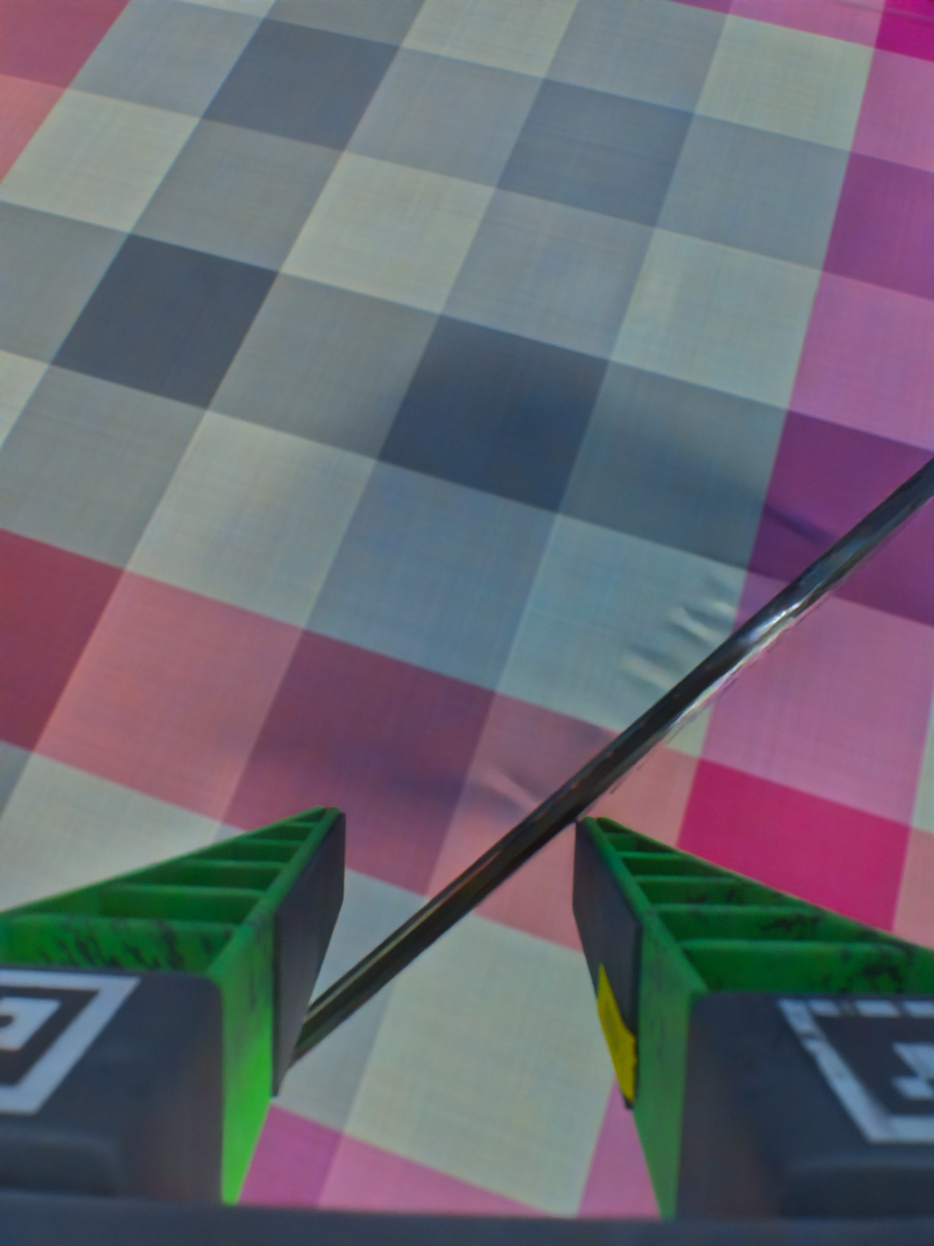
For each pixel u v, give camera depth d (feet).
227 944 0.259
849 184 0.686
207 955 0.274
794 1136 0.175
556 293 0.654
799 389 0.621
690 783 0.528
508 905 0.506
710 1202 0.209
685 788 0.527
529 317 0.646
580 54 0.741
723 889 0.347
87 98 0.735
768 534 0.583
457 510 0.593
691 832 0.518
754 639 0.405
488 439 0.611
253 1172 0.461
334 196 0.690
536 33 0.751
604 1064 0.476
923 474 0.434
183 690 0.553
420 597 0.572
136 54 0.753
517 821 0.522
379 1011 0.487
